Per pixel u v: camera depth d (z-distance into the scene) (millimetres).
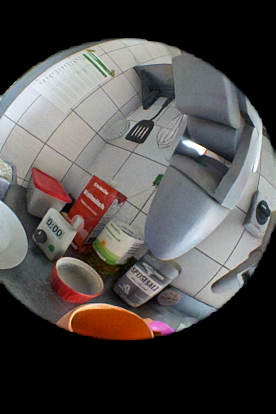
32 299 75
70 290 119
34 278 121
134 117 571
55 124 376
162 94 520
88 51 218
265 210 136
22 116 260
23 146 326
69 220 323
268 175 187
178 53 356
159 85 460
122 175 474
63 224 219
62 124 396
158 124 485
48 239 210
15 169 286
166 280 181
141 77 422
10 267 87
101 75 354
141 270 214
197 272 244
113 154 535
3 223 158
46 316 59
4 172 215
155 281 188
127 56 330
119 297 201
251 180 237
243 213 231
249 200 228
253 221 171
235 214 247
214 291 56
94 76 341
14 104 203
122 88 461
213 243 256
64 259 182
